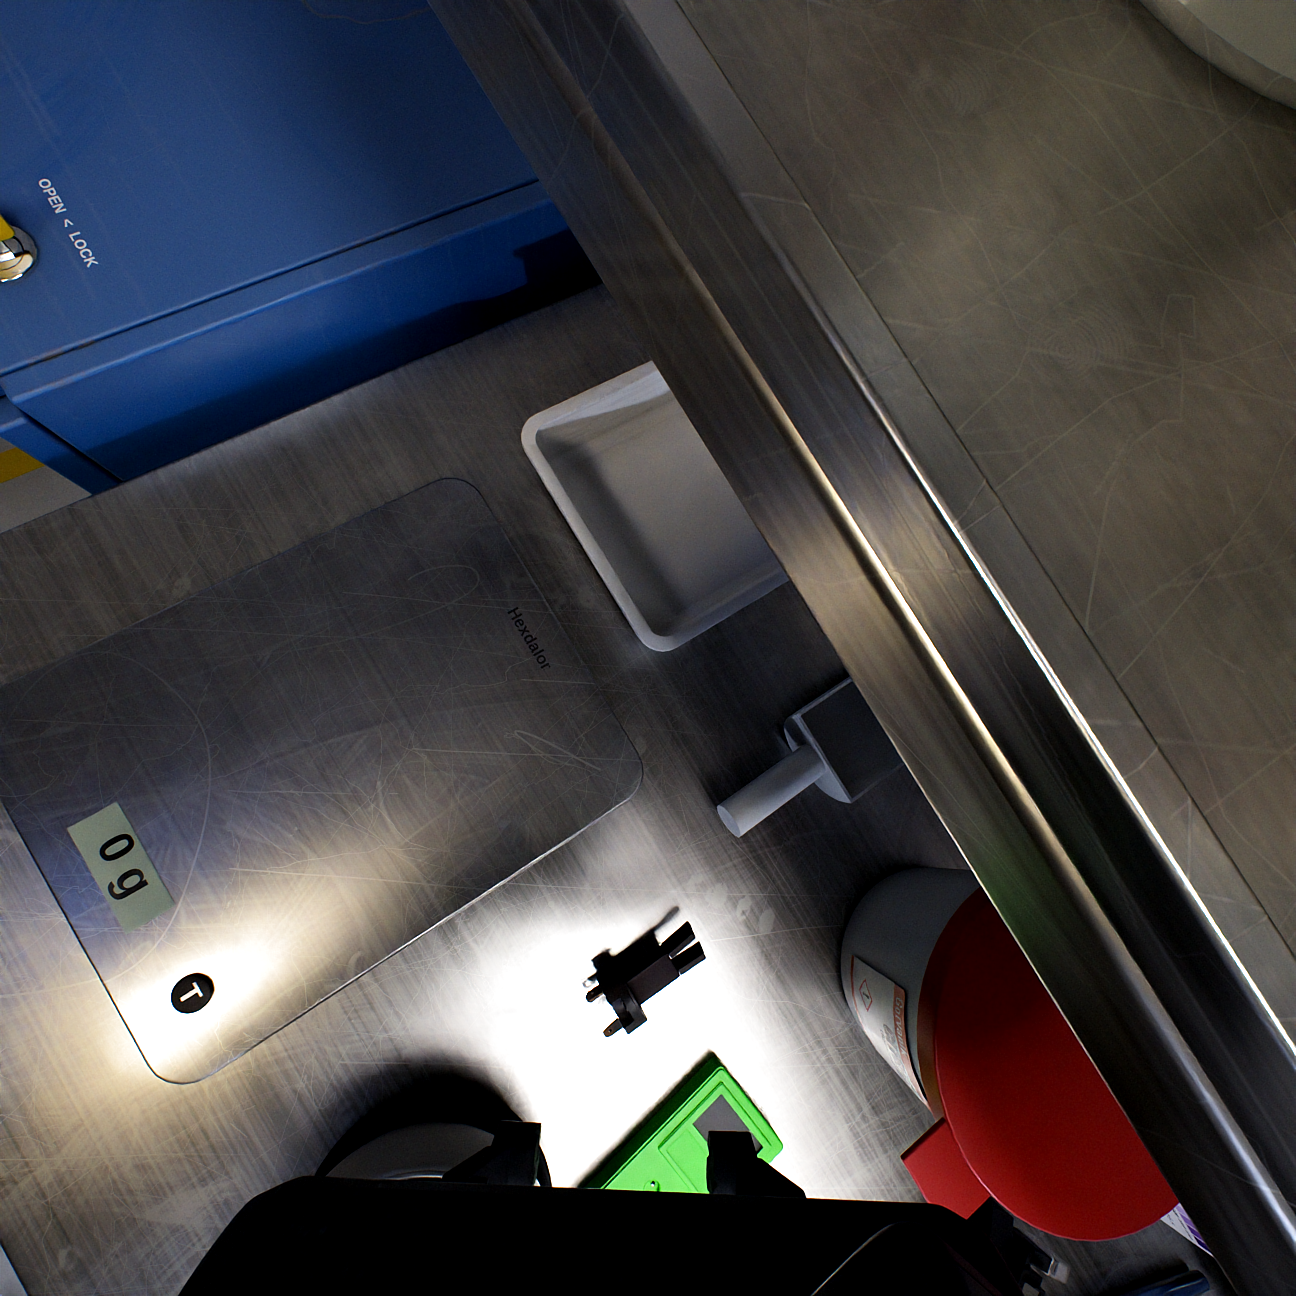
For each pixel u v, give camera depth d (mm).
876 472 60
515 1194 186
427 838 364
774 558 456
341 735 364
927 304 74
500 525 427
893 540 63
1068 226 80
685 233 66
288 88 385
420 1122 341
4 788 330
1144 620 73
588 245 85
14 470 1154
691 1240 174
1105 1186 293
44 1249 324
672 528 445
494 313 474
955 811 79
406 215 386
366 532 385
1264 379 82
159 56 374
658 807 416
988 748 68
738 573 449
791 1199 192
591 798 384
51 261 344
